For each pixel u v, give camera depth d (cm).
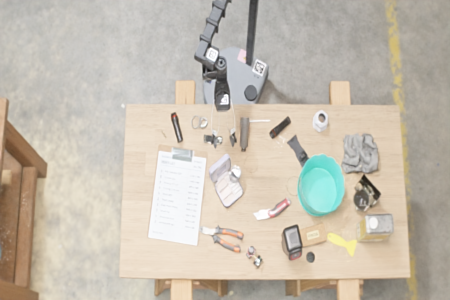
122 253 226.2
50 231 300.1
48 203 303.7
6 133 247.8
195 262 225.1
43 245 298.3
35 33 327.7
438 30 325.5
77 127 313.6
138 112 240.1
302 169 225.9
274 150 235.5
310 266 224.2
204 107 240.3
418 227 298.4
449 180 304.2
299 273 223.6
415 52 322.3
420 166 306.3
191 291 225.4
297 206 229.9
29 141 312.1
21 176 285.4
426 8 328.9
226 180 230.5
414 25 326.3
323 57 321.9
